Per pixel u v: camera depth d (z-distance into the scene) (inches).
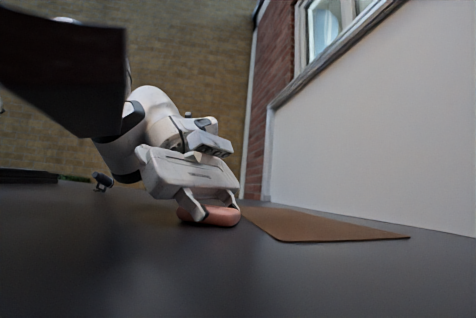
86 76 4.43
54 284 3.68
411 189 17.22
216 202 33.40
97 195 21.83
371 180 22.29
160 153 12.45
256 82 91.85
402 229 14.79
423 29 16.86
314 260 7.29
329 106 31.84
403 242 10.25
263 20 91.42
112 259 5.41
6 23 3.75
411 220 16.78
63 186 26.97
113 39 4.71
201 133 13.12
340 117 28.97
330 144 30.84
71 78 4.27
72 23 4.25
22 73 3.83
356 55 25.99
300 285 5.11
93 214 11.21
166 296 3.97
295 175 40.88
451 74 14.52
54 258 4.78
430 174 15.60
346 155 27.05
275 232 11.96
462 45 14.04
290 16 60.98
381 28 21.66
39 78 3.96
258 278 5.47
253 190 78.74
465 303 4.29
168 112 16.01
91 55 4.47
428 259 7.27
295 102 44.07
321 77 34.63
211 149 13.85
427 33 16.49
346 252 8.41
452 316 3.75
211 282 4.96
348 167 26.42
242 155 101.06
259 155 76.59
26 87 3.88
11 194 14.32
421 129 16.74
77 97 5.04
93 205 14.46
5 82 3.71
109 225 9.31
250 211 23.01
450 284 5.16
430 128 15.91
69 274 4.12
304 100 40.18
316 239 10.53
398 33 19.40
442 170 14.68
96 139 14.11
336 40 27.99
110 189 34.65
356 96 25.85
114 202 18.10
